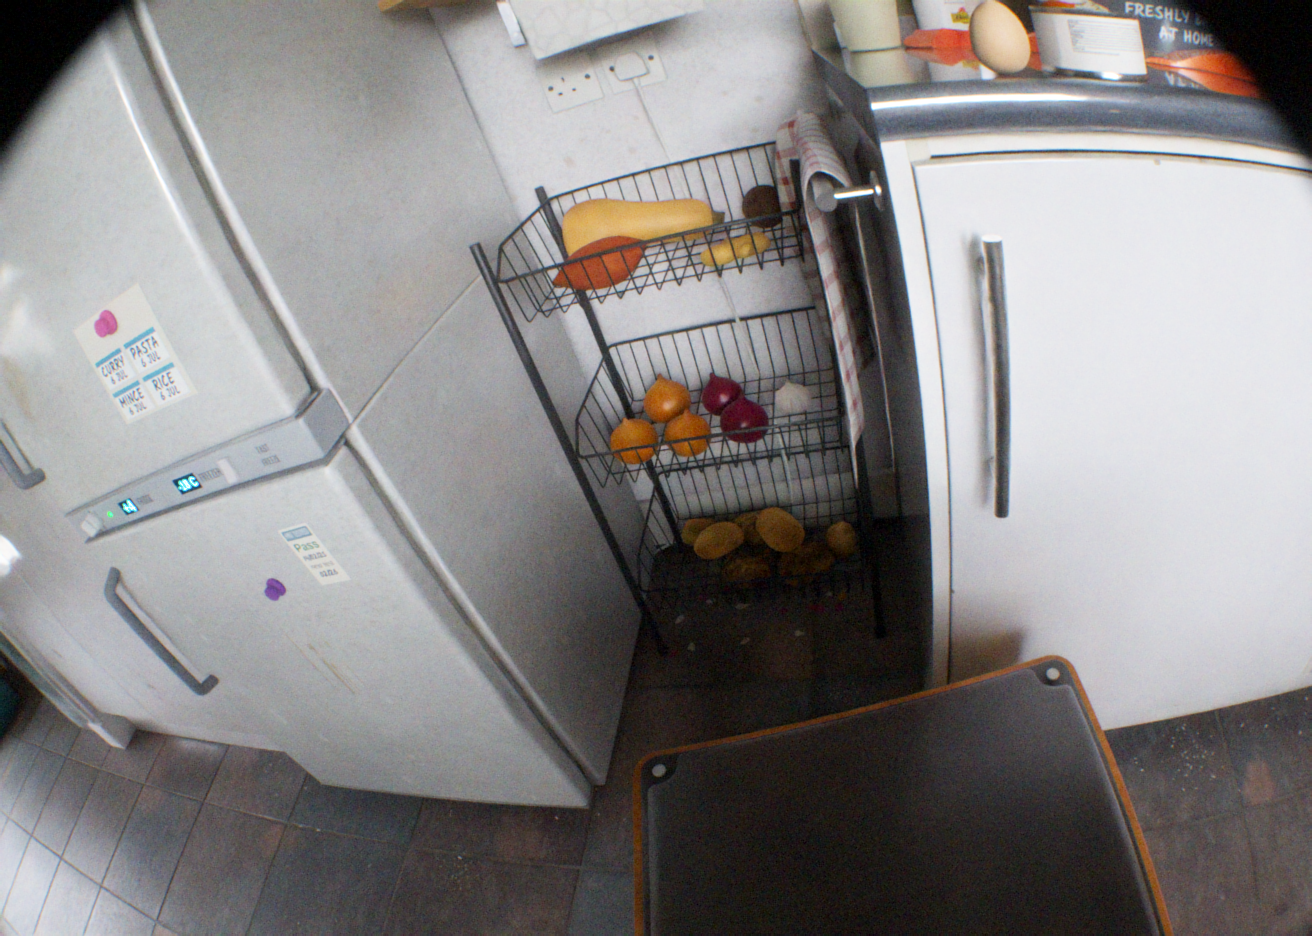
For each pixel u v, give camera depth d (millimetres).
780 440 1221
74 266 435
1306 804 620
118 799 1448
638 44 793
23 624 1234
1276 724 733
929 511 581
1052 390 470
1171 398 443
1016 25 285
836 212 789
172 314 473
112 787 1494
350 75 588
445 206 788
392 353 684
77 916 1157
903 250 419
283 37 475
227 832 1261
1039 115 311
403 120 693
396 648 777
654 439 1031
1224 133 267
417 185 728
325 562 682
